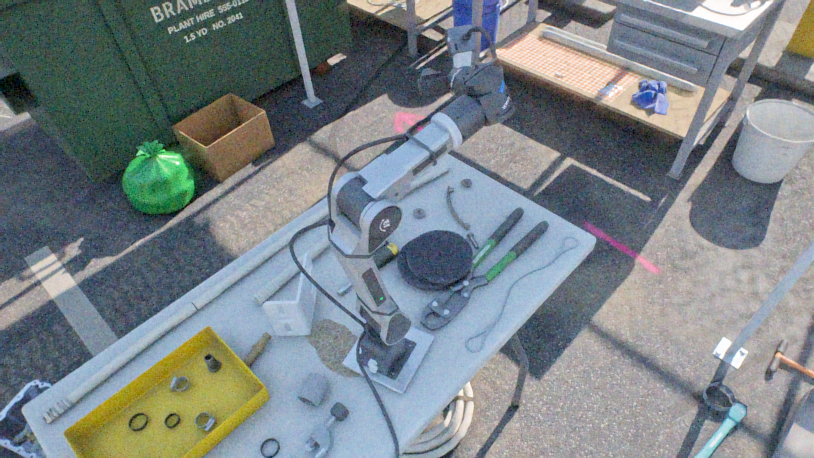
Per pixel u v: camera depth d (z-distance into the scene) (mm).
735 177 2514
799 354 1900
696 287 2109
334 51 3206
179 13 2421
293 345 1091
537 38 3104
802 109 2413
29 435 1745
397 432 964
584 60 2927
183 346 1050
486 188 1378
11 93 2308
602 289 2120
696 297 2077
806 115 2404
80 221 2489
